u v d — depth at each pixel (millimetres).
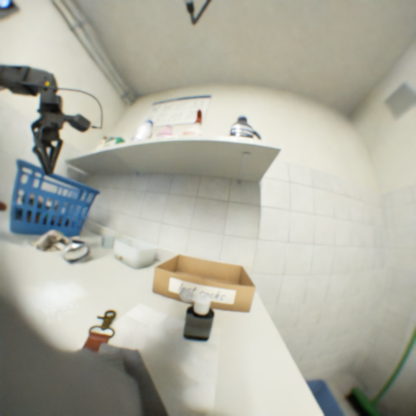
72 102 349
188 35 351
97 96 508
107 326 82
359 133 521
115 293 161
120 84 644
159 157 415
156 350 80
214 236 479
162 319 141
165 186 554
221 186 523
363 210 404
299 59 378
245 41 370
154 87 812
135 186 579
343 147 512
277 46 346
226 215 494
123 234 524
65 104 310
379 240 341
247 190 507
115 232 495
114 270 244
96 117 596
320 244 414
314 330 308
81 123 147
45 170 111
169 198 537
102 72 418
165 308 173
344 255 378
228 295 204
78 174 603
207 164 430
